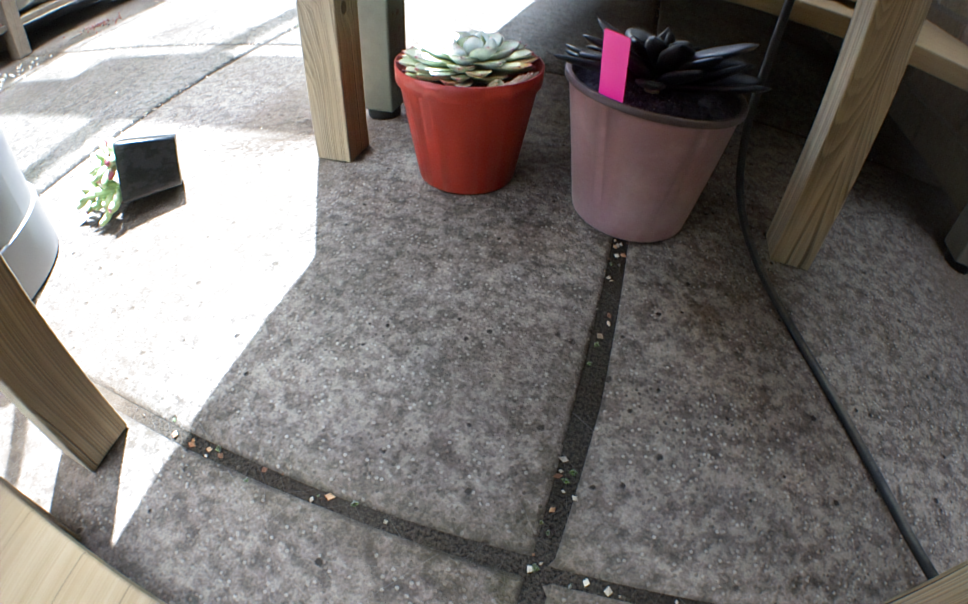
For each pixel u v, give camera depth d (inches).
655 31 34.05
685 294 14.40
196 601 8.08
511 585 8.92
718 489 10.31
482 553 9.42
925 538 9.15
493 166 16.23
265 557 8.89
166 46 30.57
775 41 12.66
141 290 13.52
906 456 10.74
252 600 8.28
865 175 21.15
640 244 15.82
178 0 42.07
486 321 13.31
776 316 14.00
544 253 15.23
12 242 11.78
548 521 9.92
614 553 9.37
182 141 19.75
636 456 10.86
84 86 25.94
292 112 21.37
